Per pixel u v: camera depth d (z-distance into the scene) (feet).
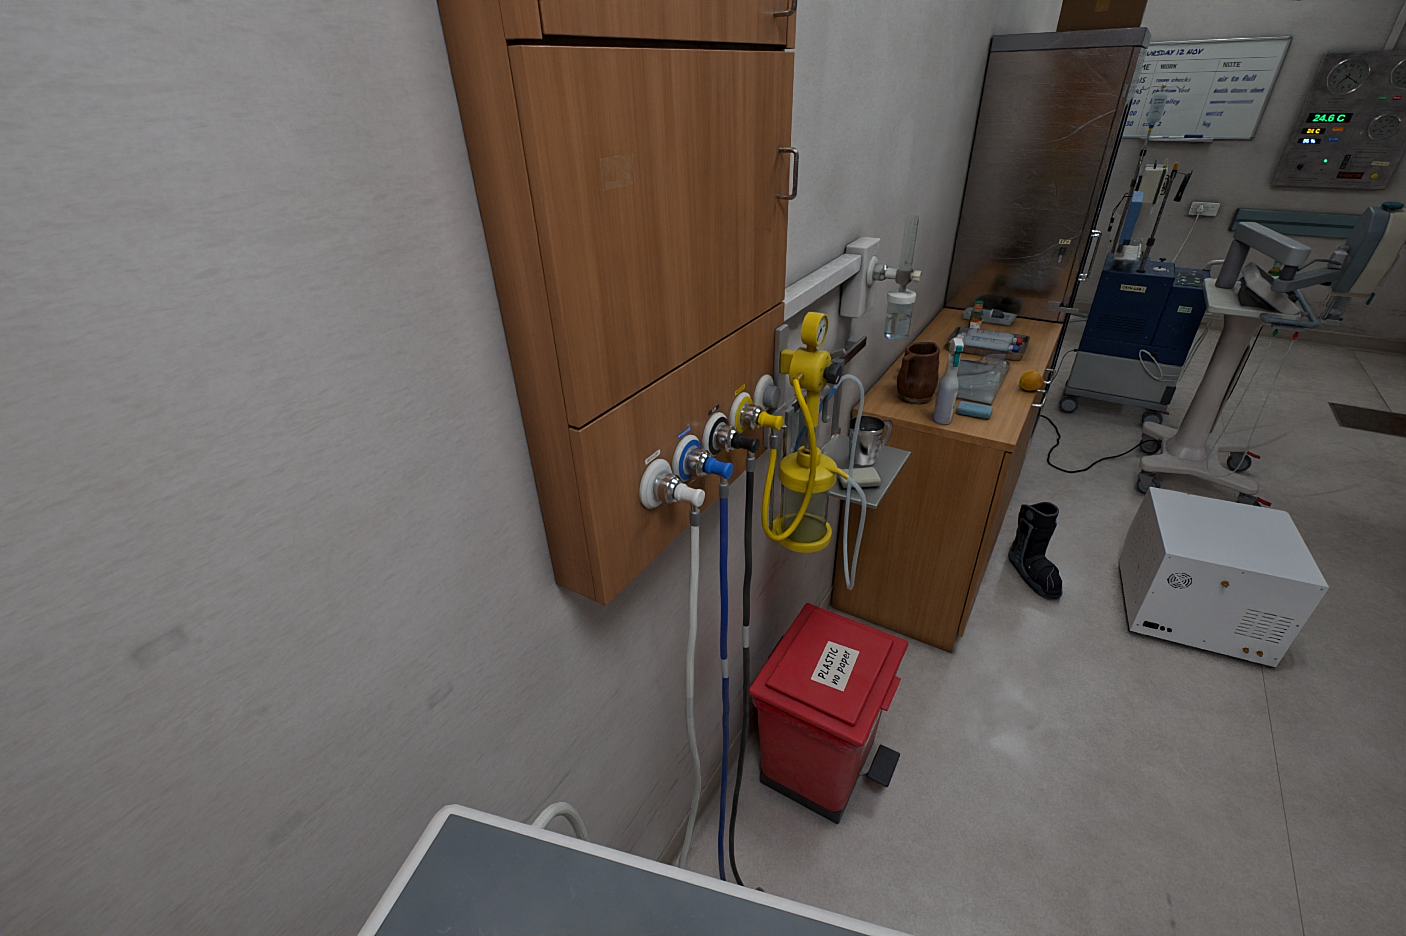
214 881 2.041
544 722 3.409
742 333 3.492
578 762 3.830
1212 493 10.354
